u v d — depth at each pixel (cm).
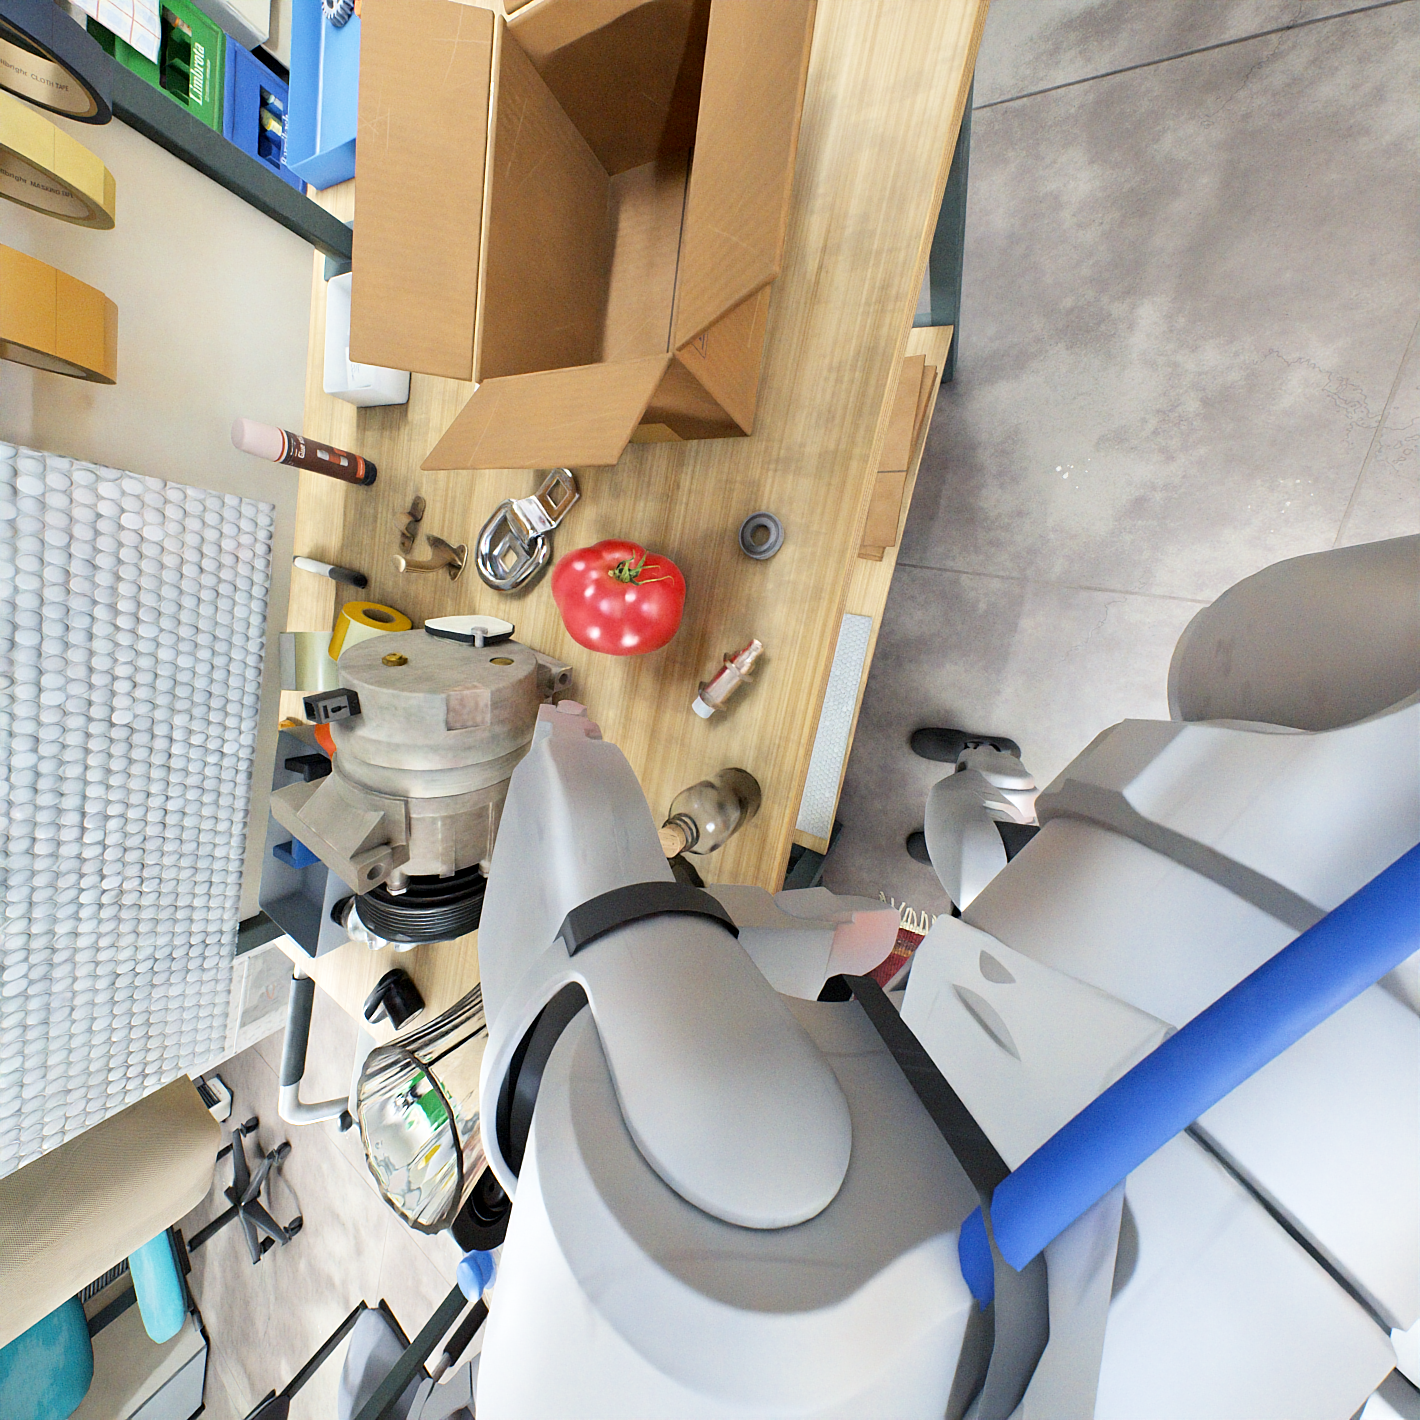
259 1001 218.9
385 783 29.8
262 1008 223.9
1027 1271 6.0
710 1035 7.5
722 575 35.0
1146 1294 5.8
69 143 28.9
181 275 44.4
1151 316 92.1
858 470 30.5
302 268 51.2
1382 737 6.6
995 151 102.4
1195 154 89.2
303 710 61.5
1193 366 89.7
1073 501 97.8
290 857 53.0
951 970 8.6
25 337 28.7
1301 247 83.7
